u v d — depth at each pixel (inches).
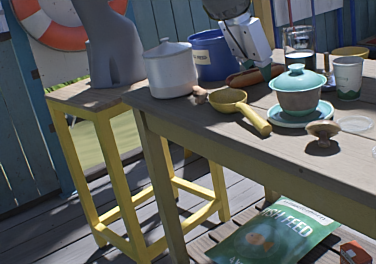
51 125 80.16
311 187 22.99
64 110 52.38
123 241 58.63
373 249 43.08
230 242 44.78
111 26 49.76
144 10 87.56
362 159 20.66
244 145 25.25
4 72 72.60
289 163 22.15
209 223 67.82
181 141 35.20
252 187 75.72
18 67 73.89
